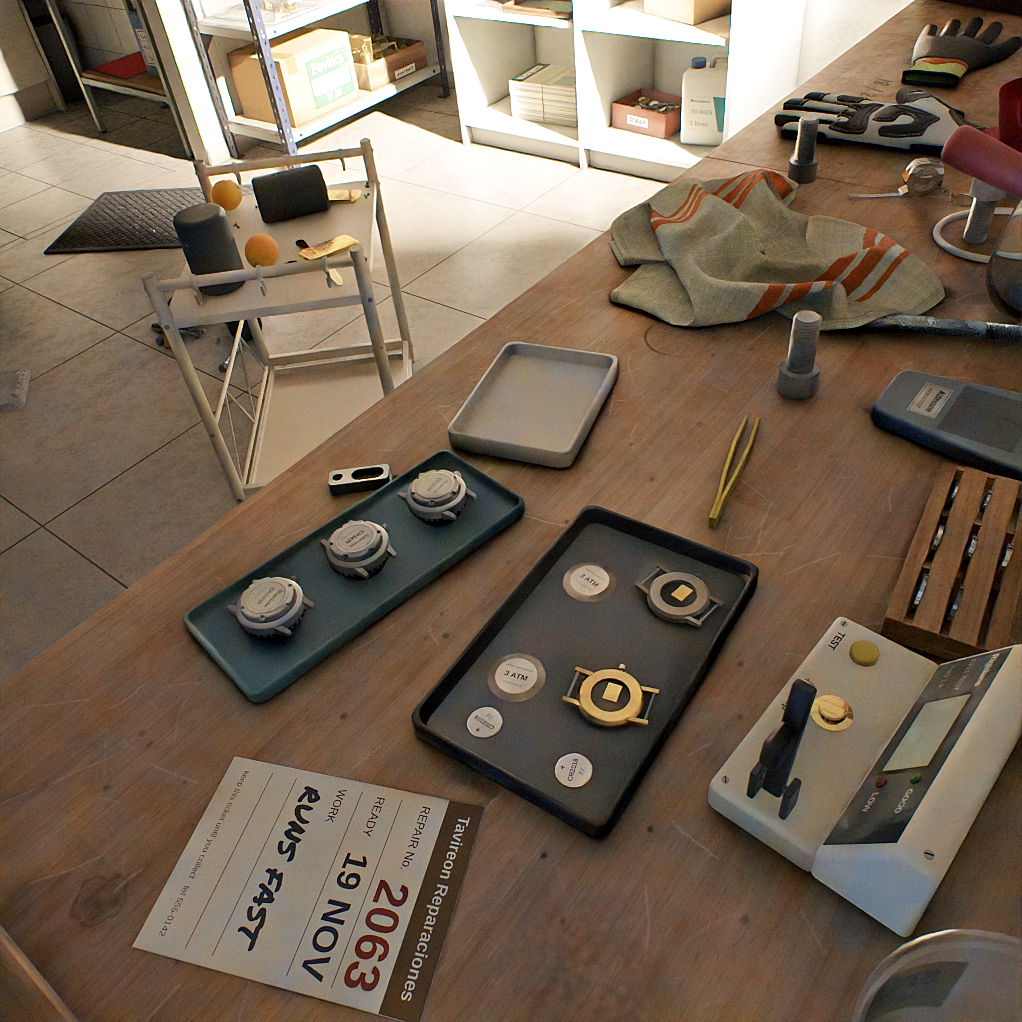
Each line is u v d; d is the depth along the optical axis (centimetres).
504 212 296.6
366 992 39.7
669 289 80.9
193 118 341.2
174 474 209.5
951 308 75.2
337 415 216.7
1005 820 42.7
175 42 323.2
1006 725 38.8
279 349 246.3
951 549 53.1
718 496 59.7
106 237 311.1
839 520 58.3
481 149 339.1
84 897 44.3
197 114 340.3
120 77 366.0
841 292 72.7
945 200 89.5
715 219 85.4
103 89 444.7
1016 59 116.2
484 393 71.6
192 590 59.3
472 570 58.2
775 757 37.0
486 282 262.8
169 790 48.3
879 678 46.0
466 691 50.7
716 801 43.1
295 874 44.0
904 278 75.7
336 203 193.2
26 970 39.8
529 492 63.2
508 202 302.0
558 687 50.3
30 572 189.4
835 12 279.6
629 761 46.4
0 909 44.2
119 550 191.8
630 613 53.7
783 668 50.3
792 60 290.1
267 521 63.7
